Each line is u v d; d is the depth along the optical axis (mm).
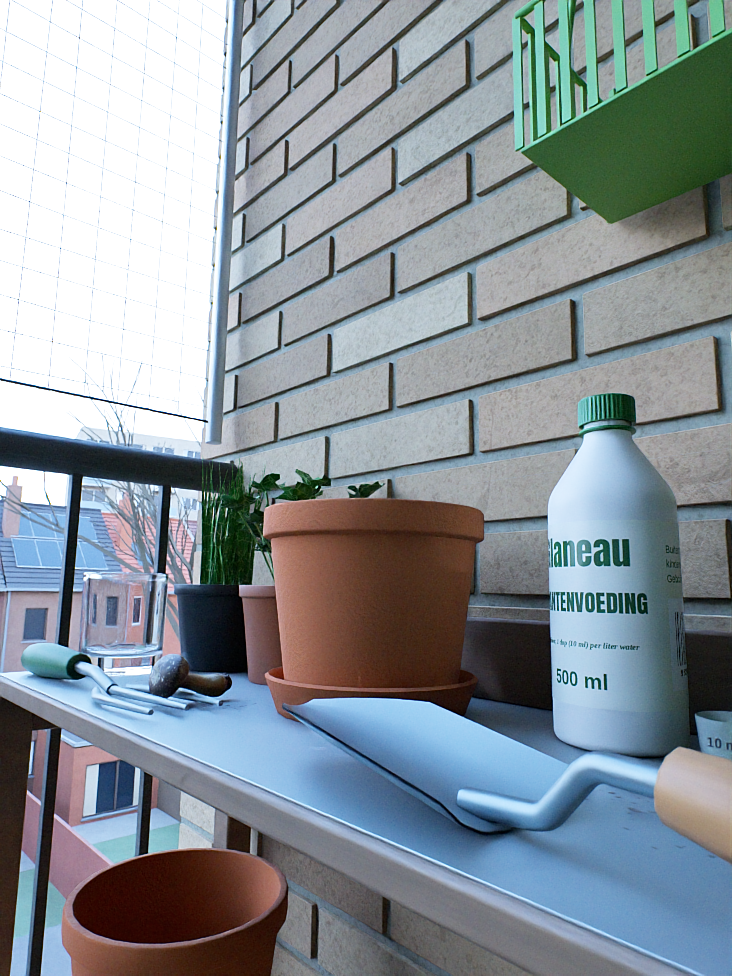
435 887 197
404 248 680
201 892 624
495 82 610
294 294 828
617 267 495
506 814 222
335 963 634
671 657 341
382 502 395
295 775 293
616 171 431
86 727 418
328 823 239
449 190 640
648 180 440
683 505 439
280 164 889
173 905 618
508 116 597
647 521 349
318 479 625
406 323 664
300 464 775
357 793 269
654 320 468
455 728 291
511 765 261
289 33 913
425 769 270
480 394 587
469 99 633
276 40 939
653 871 198
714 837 164
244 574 695
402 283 676
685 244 461
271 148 925
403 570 400
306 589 412
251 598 568
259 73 966
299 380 796
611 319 494
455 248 625
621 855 210
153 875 618
